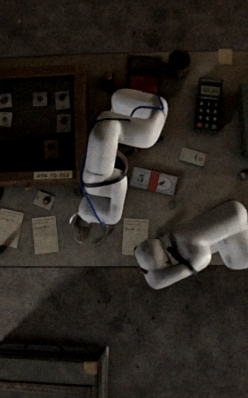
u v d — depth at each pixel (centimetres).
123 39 288.3
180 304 270.0
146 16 289.1
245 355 264.9
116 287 273.0
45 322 273.0
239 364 264.6
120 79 208.9
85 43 289.4
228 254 170.8
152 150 204.9
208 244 145.1
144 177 202.7
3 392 219.8
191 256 142.8
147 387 266.0
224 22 286.1
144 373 267.0
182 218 201.1
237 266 154.8
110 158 158.2
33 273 276.4
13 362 221.1
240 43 284.1
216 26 286.1
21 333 273.1
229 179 201.8
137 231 201.4
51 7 293.2
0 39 292.8
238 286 269.2
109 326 270.9
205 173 202.6
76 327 271.8
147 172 202.8
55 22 292.0
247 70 206.3
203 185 202.1
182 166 203.4
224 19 286.3
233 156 202.7
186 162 203.3
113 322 271.0
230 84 206.1
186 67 198.3
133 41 287.8
